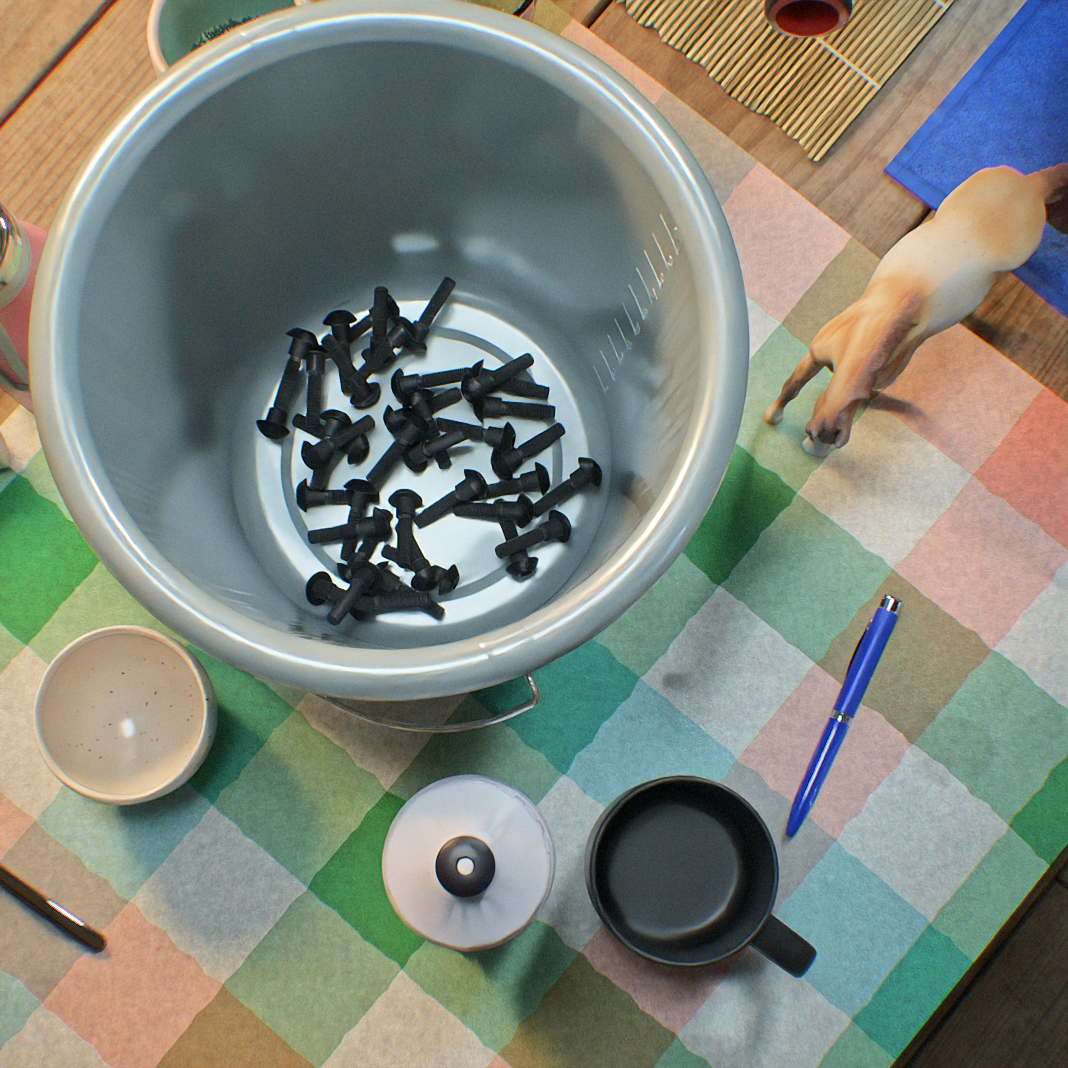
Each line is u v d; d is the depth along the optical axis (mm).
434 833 728
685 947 935
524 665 705
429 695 707
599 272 867
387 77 775
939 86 1022
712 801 949
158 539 739
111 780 940
